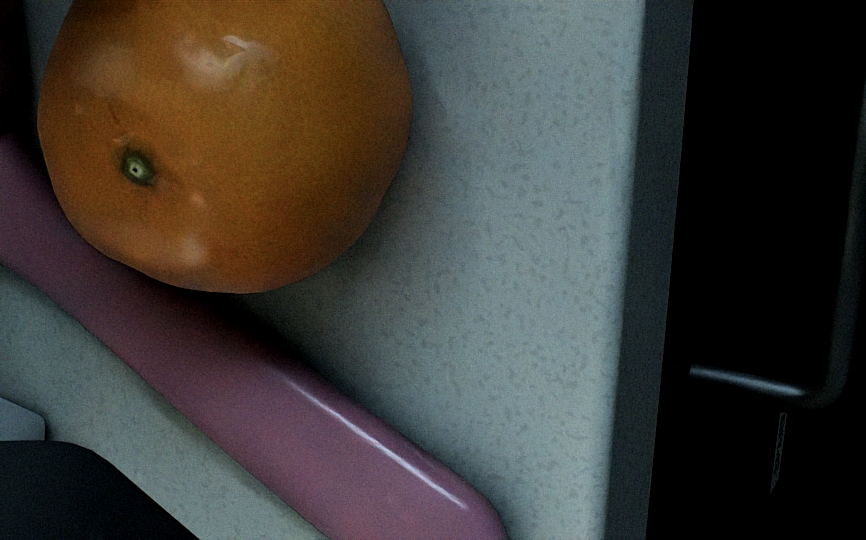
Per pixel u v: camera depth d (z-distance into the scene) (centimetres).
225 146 27.9
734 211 47.9
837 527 119.9
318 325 34.6
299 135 28.2
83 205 29.4
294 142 28.2
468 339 33.4
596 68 30.6
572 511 33.8
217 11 28.1
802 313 59.7
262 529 36.8
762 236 51.7
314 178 28.5
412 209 32.9
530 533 34.3
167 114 27.9
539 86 31.1
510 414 33.6
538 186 31.8
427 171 32.5
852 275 44.1
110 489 11.3
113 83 28.3
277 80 27.9
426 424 34.4
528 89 31.2
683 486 48.5
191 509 37.4
